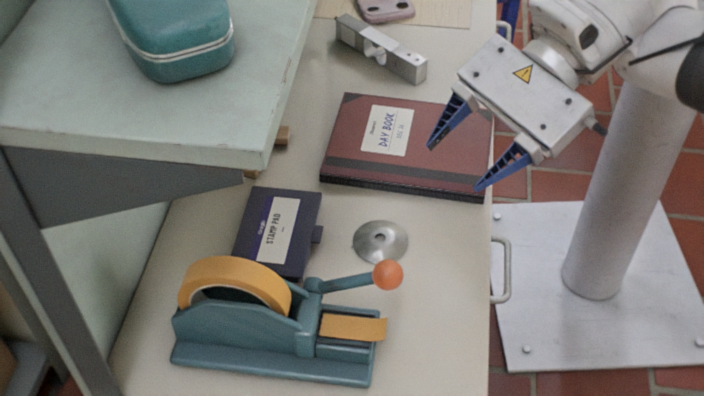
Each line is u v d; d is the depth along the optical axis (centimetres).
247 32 49.7
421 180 84.8
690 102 75.3
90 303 66.5
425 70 97.7
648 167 147.6
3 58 48.0
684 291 183.3
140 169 44.9
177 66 44.6
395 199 84.7
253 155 42.6
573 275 180.1
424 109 92.8
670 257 190.4
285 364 69.2
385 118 91.8
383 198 84.8
